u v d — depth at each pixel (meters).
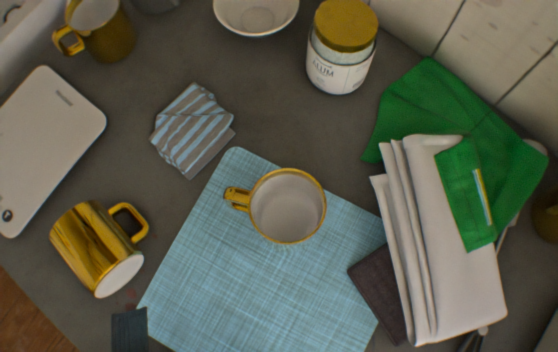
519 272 0.512
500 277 0.511
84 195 0.545
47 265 0.519
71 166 0.540
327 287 0.510
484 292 0.455
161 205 0.541
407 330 0.444
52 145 0.547
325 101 0.579
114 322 0.399
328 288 0.510
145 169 0.555
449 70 0.589
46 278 0.515
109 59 0.585
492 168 0.549
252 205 0.467
